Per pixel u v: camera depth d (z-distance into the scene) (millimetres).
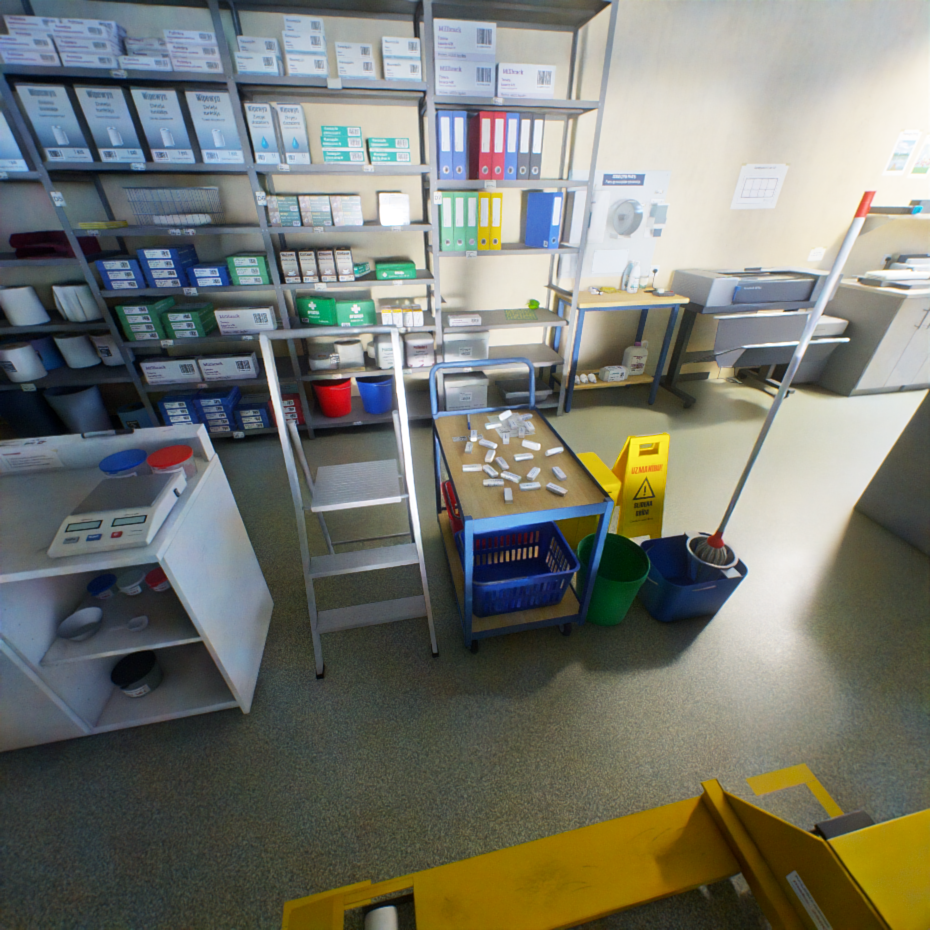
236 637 1431
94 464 1356
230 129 2163
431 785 1285
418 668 1607
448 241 2802
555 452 1554
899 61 3017
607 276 3413
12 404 2654
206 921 1044
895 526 2232
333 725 1433
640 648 1675
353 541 1915
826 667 1604
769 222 3459
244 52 2027
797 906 911
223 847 1164
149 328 2567
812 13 2767
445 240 2632
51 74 1926
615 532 2259
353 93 2335
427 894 1024
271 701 1503
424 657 1645
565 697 1511
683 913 1053
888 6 2829
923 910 751
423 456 2935
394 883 1041
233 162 2234
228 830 1195
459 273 3195
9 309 2384
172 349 3084
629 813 1225
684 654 1652
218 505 1404
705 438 3142
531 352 3389
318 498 1441
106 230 2262
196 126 2130
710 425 3322
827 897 838
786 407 3603
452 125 2335
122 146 2118
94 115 2039
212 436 2988
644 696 1513
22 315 2415
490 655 1651
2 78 1901
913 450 2119
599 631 1742
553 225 2683
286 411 3018
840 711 1467
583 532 2091
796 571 2018
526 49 2580
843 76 2998
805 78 2958
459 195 2518
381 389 3128
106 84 2132
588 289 3392
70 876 1115
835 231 3615
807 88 2994
